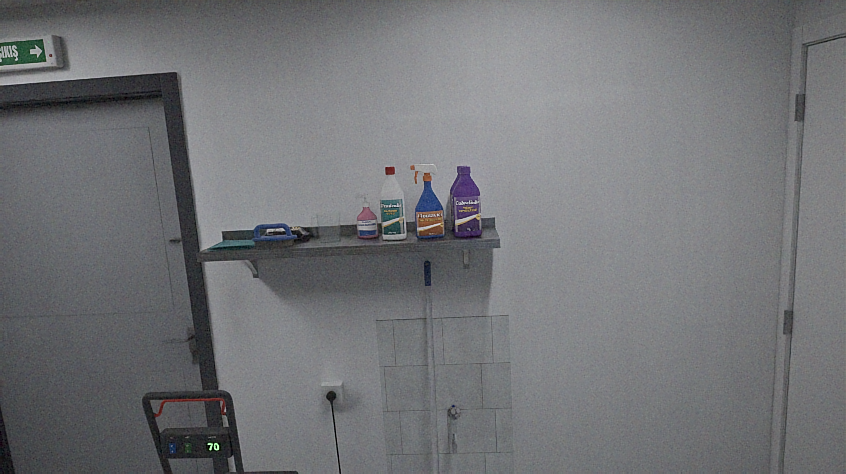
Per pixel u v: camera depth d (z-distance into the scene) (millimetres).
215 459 2420
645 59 2036
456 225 1996
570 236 2168
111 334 2477
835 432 1875
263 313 2301
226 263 2272
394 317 2269
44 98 2184
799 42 1945
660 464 2313
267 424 2389
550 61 2058
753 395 2236
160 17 2114
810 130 1933
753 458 2284
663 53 2029
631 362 2242
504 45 2057
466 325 2249
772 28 1991
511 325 2245
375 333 2286
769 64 2013
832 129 1819
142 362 2492
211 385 2358
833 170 1824
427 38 2070
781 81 2021
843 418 1831
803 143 1977
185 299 2426
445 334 2262
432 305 2251
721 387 2238
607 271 2183
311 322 2295
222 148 2189
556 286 2206
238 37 2110
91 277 2433
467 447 2344
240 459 1736
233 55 2123
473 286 2226
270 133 2167
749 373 2221
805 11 1922
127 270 2416
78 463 2602
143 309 2444
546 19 2033
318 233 2220
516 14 2036
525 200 2153
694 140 2076
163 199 2352
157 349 2476
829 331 1884
